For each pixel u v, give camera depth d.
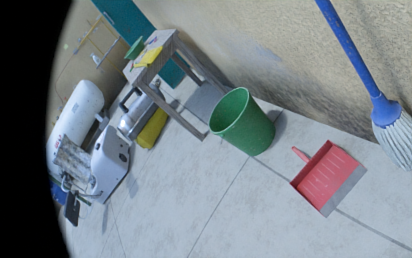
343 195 1.107
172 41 1.303
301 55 0.861
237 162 1.415
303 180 1.206
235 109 1.402
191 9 1.010
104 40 3.022
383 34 0.584
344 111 1.072
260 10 0.744
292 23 0.724
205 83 2.074
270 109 1.552
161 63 1.294
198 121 1.796
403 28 0.538
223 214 1.256
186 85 2.233
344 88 0.904
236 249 1.122
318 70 0.890
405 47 0.585
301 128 1.384
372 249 0.955
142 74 1.184
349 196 1.099
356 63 0.594
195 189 1.427
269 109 1.555
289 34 0.784
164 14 1.299
